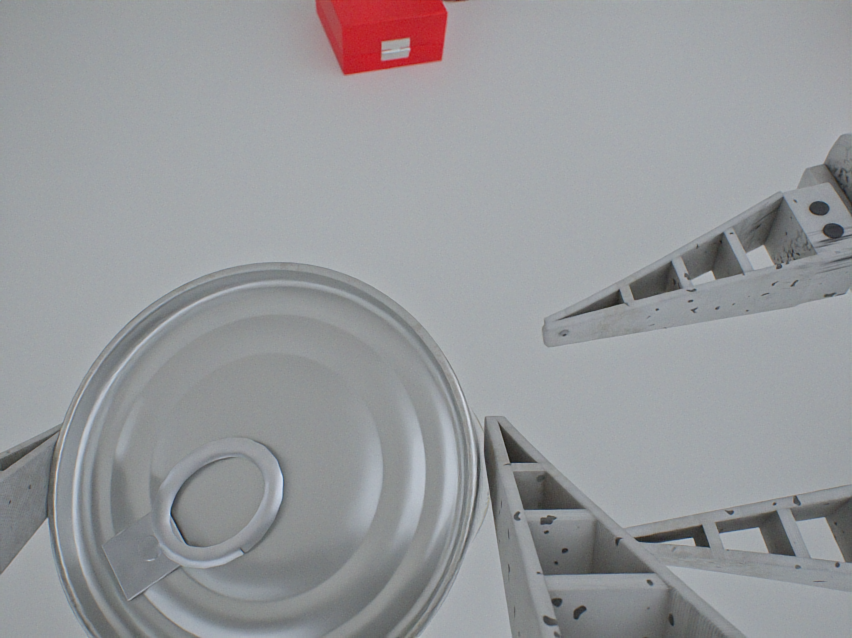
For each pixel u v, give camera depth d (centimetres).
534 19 58.7
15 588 30.7
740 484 37.7
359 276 42.1
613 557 8.3
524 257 44.5
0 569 9.6
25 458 10.5
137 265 40.6
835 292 16.0
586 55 56.8
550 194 47.8
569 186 48.4
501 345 40.7
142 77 49.2
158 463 11.1
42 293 38.9
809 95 57.5
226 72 50.5
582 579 7.3
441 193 46.6
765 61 59.4
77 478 11.2
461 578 33.3
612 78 55.6
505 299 42.5
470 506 10.0
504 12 58.7
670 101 54.9
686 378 41.0
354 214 44.7
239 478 10.9
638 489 36.8
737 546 35.8
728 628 6.5
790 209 15.7
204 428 11.1
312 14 55.4
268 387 11.2
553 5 60.1
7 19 50.7
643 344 41.9
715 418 39.8
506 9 58.9
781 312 44.6
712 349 42.4
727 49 59.7
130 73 49.2
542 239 45.5
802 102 56.9
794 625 34.0
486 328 41.2
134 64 49.8
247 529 10.4
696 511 36.6
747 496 37.4
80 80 48.3
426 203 46.0
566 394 39.4
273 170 45.9
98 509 11.0
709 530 12.6
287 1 55.9
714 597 34.2
